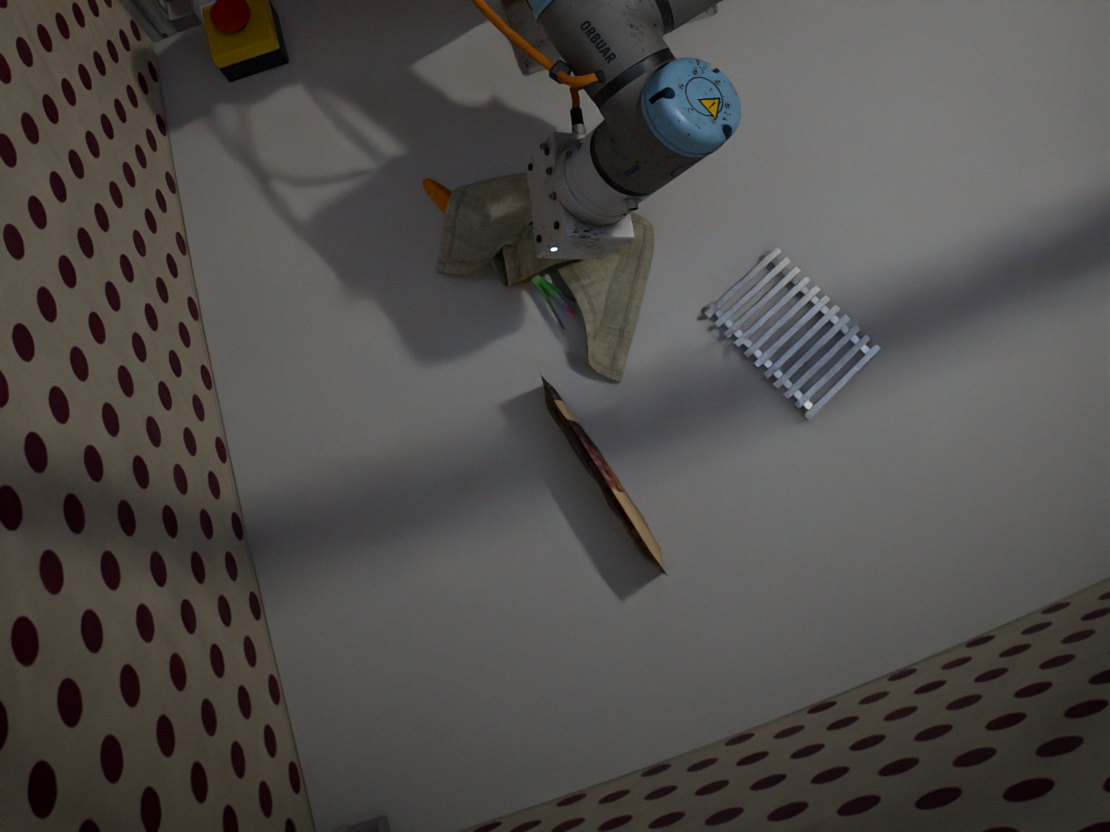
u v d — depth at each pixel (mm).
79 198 688
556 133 717
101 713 466
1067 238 824
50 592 465
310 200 913
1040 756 420
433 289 862
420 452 796
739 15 963
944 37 930
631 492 766
